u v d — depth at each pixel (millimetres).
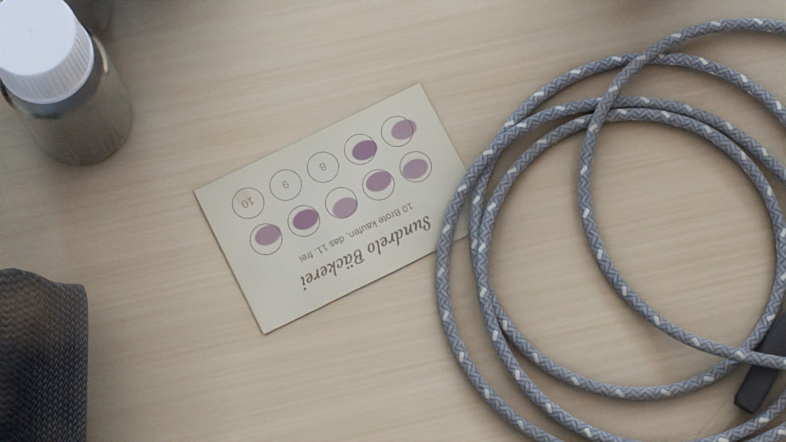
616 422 564
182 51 600
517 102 592
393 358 571
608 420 564
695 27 591
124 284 579
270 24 601
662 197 583
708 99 591
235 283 578
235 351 573
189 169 589
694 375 567
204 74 597
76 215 586
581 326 572
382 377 569
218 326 575
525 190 584
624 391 561
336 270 578
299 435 565
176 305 577
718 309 573
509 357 564
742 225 580
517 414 561
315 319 575
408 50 598
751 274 575
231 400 568
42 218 585
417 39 599
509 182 580
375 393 568
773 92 591
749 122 589
